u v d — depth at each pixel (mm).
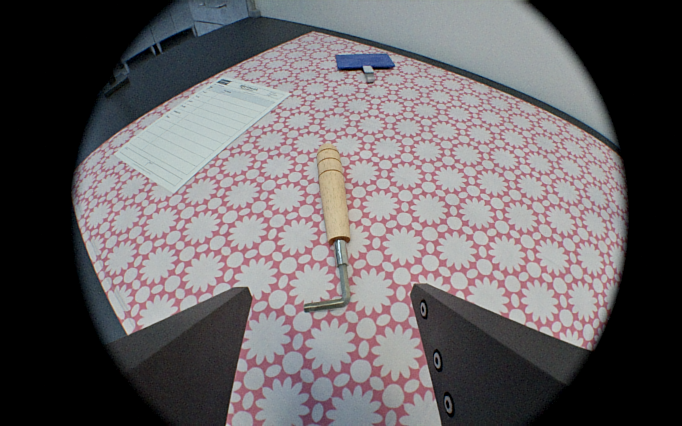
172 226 215
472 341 64
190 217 221
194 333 62
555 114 330
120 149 280
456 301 85
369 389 147
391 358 158
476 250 203
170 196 236
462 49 375
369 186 243
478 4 312
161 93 361
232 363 86
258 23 545
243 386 147
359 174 252
